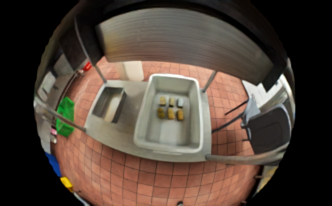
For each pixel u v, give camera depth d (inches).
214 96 39.72
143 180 19.75
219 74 50.30
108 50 4.43
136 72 36.32
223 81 46.66
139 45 4.30
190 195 15.38
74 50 3.45
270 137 3.91
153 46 4.35
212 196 12.66
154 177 20.84
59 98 29.40
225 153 24.38
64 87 32.92
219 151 25.31
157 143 19.71
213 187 15.98
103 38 3.45
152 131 21.39
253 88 34.84
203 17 2.27
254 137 8.57
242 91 43.40
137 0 2.18
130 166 22.47
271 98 17.61
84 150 21.48
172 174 21.68
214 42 3.39
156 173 21.81
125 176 19.71
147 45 4.30
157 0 2.44
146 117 20.54
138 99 26.72
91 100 36.58
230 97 39.87
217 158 12.50
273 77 2.27
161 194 16.36
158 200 14.31
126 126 21.88
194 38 3.53
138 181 19.25
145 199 14.15
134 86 29.60
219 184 16.19
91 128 20.10
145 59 5.27
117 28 3.05
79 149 20.71
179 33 3.44
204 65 5.02
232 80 48.45
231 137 27.94
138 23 2.97
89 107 34.15
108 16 3.10
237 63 3.96
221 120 32.70
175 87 26.52
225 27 2.28
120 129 21.26
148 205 11.98
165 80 24.58
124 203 10.32
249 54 2.87
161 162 24.28
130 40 3.94
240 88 44.82
